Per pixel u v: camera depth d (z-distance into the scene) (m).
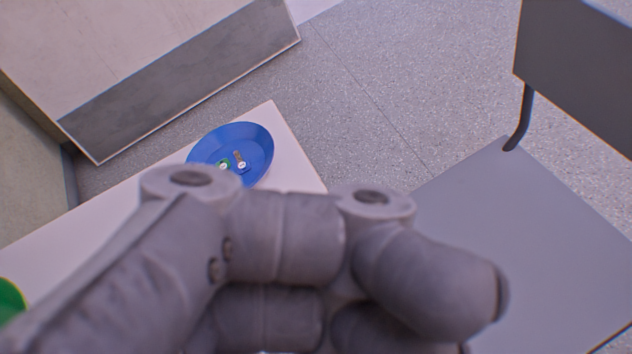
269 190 0.087
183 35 1.901
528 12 0.850
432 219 1.015
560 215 0.948
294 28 2.102
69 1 1.650
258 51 2.090
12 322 0.053
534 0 0.826
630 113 0.752
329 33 2.145
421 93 1.814
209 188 0.085
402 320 0.079
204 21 1.905
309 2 2.308
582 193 1.435
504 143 1.071
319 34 2.160
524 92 0.970
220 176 0.090
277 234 0.084
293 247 0.084
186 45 1.930
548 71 0.869
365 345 0.089
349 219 0.085
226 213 0.083
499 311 0.078
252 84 2.101
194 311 0.067
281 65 2.117
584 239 0.910
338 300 0.095
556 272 0.890
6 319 0.761
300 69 2.069
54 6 1.638
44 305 0.055
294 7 2.319
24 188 1.650
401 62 1.929
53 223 0.882
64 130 1.911
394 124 1.770
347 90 1.927
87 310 0.052
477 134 1.648
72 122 1.906
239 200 0.084
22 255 0.860
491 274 0.077
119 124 2.001
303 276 0.087
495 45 1.842
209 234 0.076
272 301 0.095
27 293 0.809
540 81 0.899
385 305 0.082
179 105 2.074
